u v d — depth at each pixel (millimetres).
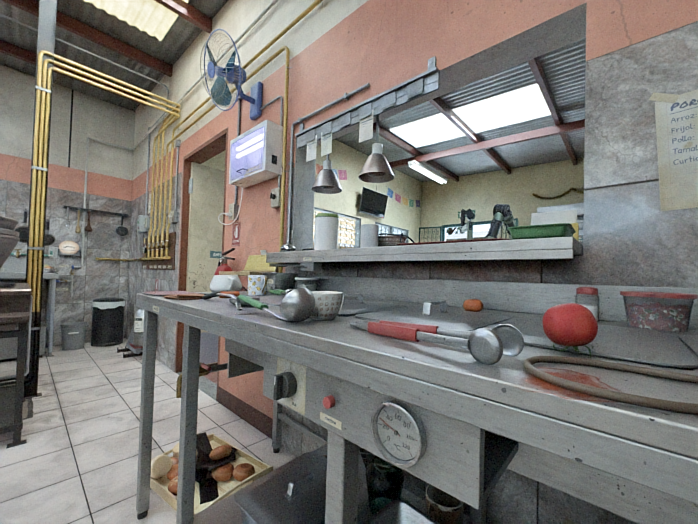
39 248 2263
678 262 700
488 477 353
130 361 3185
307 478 965
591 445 242
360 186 5355
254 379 1922
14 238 1829
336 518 462
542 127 4066
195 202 2955
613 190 781
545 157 5076
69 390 2390
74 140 3885
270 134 1733
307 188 1777
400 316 651
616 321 755
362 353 405
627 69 771
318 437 1414
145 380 1183
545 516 856
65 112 3820
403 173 6380
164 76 3434
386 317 644
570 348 413
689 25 701
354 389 439
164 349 3112
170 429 1849
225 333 674
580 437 247
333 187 1610
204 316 753
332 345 444
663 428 215
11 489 1316
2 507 1217
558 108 3576
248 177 1855
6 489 1315
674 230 706
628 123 766
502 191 5772
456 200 6380
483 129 4229
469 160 5419
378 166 1309
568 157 4996
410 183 6590
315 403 494
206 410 2116
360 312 747
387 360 377
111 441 1703
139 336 3170
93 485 1354
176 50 2998
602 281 790
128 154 4306
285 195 1762
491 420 293
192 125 2730
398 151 5249
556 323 389
